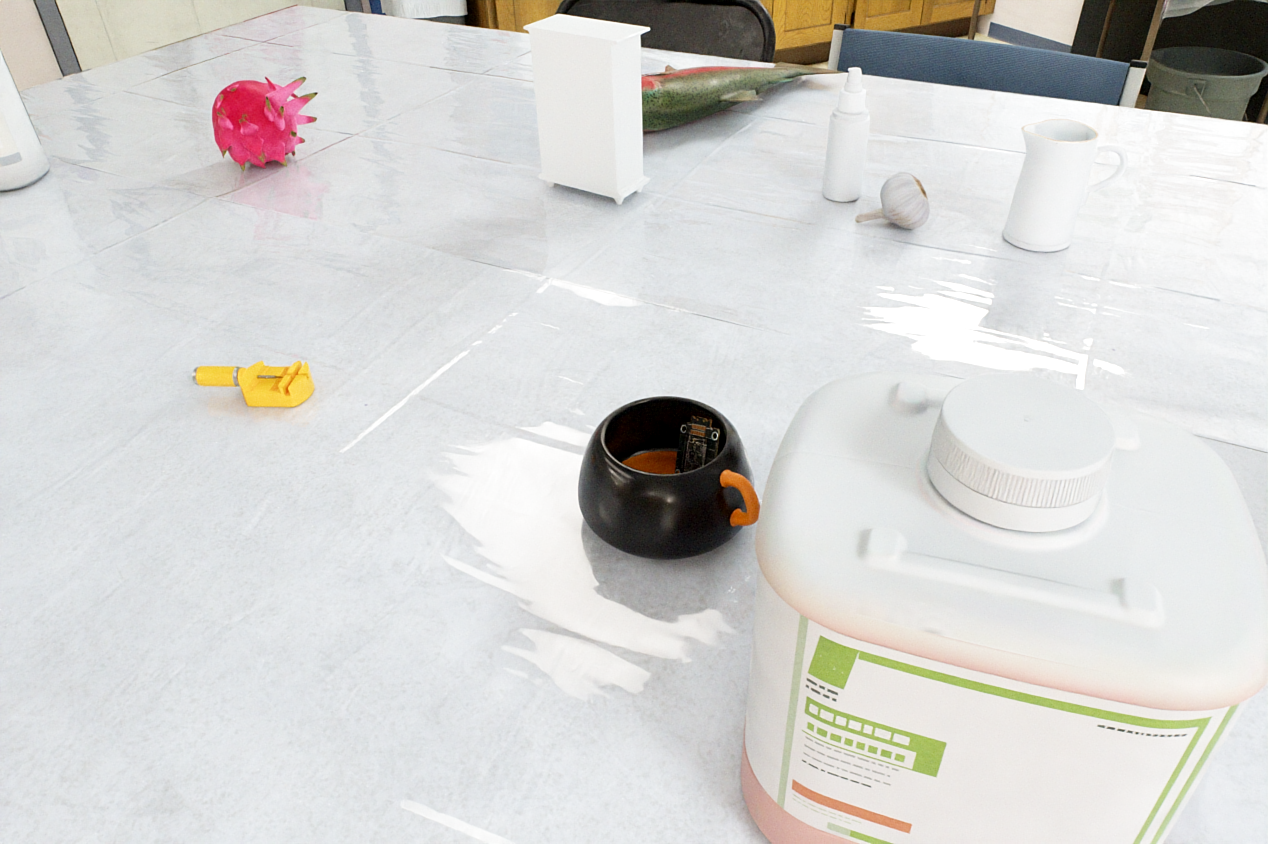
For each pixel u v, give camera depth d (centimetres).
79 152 120.2
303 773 47.7
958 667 31.8
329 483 66.1
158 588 58.4
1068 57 136.7
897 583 33.2
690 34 169.3
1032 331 80.0
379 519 62.9
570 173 103.8
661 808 45.7
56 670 53.4
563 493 64.6
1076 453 33.4
